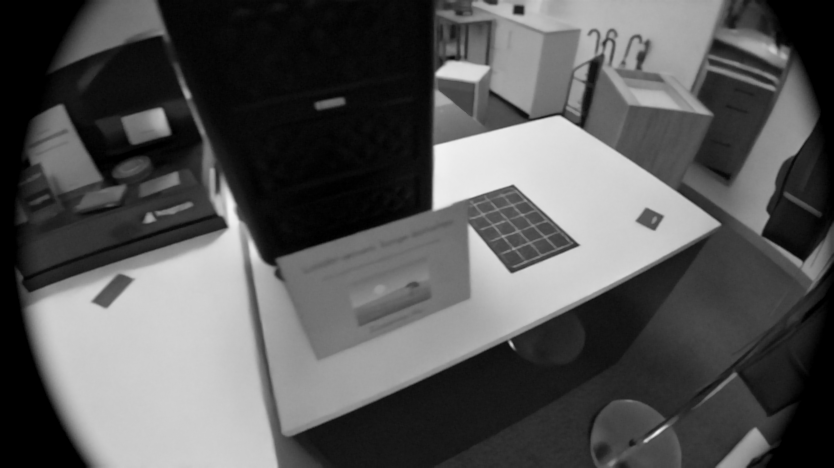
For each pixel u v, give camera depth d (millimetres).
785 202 703
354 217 765
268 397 624
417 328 753
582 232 963
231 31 462
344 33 531
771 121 1851
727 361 1584
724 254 2104
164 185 773
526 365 960
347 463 859
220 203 876
